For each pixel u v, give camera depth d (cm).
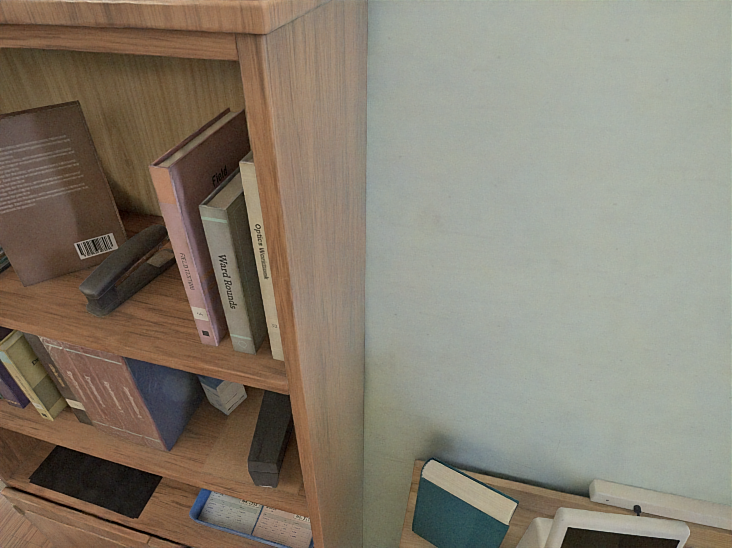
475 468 106.5
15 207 58.2
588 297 70.8
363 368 89.5
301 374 50.1
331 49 42.5
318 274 50.2
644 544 62.5
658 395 79.3
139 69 63.1
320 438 63.4
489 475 106.9
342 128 50.1
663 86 51.3
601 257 66.2
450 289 76.6
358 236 66.5
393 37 55.4
